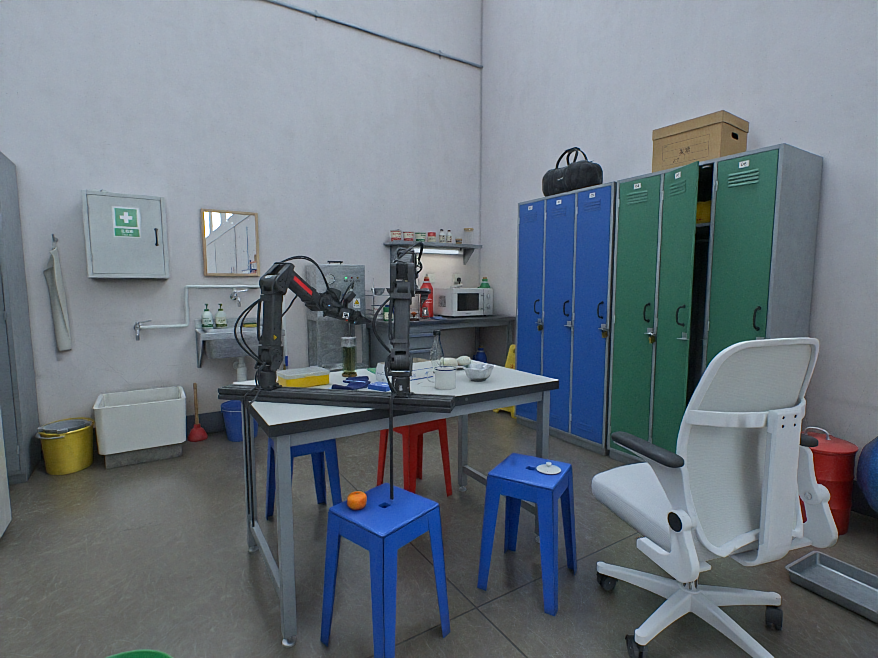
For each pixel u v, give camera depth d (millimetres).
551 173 3464
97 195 2936
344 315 1929
